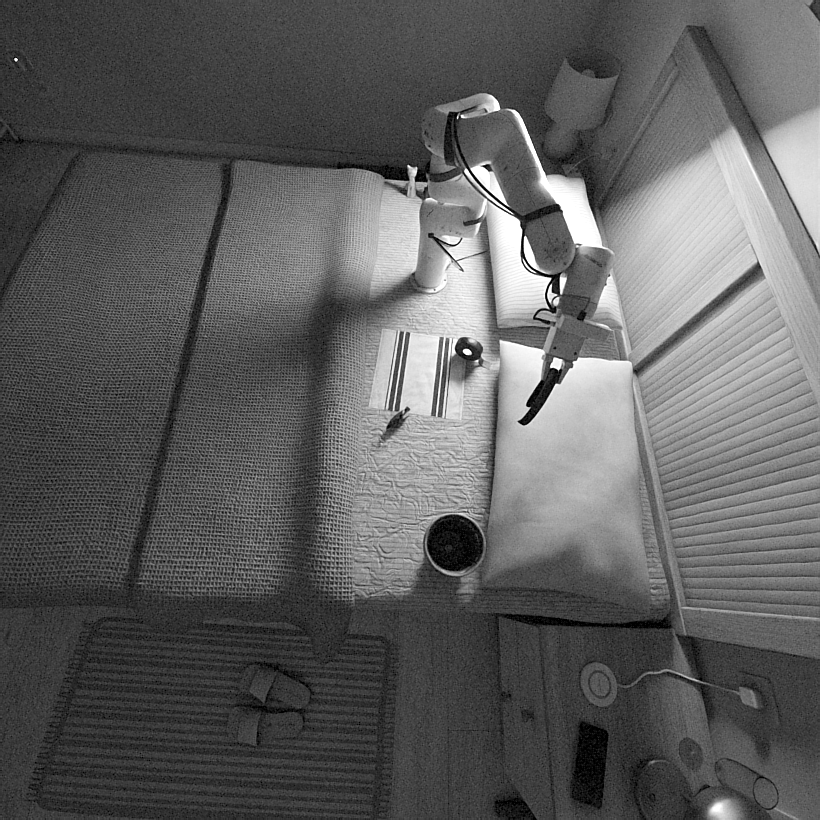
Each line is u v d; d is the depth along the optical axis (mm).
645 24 1486
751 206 922
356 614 1576
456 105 829
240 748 1381
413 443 1160
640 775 941
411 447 1155
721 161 1016
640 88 1495
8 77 2182
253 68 2113
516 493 980
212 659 1478
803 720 801
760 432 889
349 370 1172
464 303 1372
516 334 1336
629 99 1565
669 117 1258
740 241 970
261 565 990
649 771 943
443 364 1270
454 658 1539
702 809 729
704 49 1123
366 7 1871
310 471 1059
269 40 1999
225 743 1384
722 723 989
